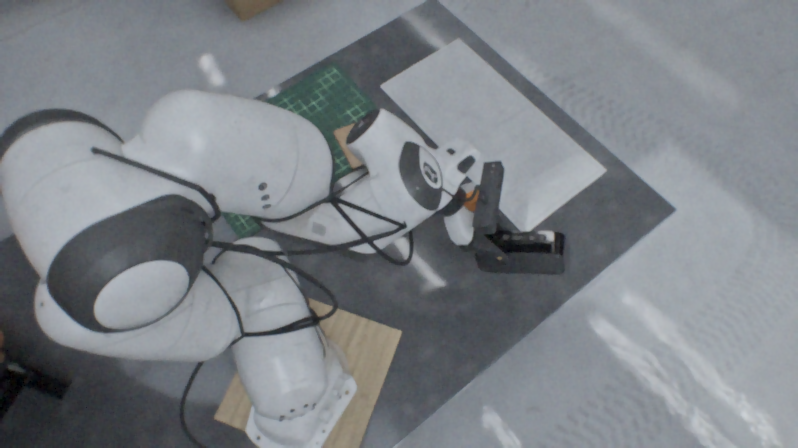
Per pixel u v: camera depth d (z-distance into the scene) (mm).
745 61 2399
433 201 715
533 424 1723
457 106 1329
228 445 985
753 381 1778
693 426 1716
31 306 1106
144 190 407
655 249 1993
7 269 1143
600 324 1867
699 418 1727
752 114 2267
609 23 2509
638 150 2190
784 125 2241
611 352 1824
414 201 697
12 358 1059
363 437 989
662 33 2478
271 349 661
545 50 2436
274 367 653
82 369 1048
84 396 1025
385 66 1389
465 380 1034
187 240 409
